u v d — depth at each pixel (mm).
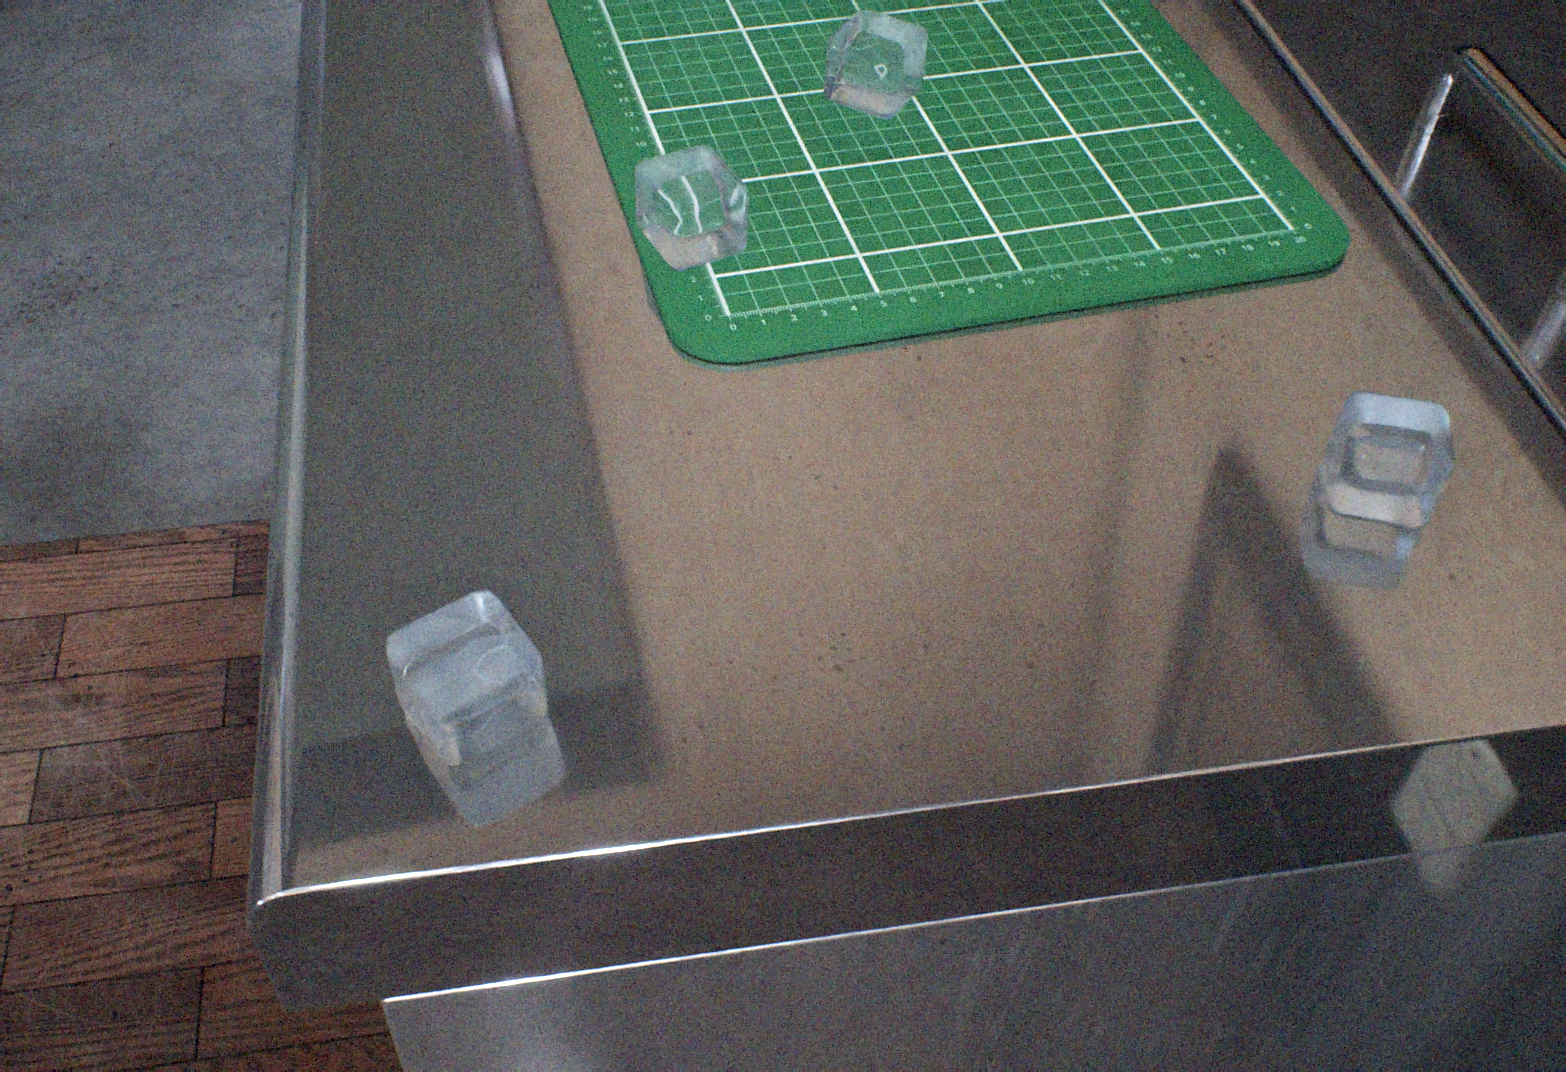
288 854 357
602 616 407
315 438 450
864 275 505
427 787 370
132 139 1950
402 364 474
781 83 584
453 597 410
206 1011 1164
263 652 407
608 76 584
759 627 406
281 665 396
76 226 1824
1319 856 422
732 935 399
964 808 372
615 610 409
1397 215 545
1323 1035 519
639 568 419
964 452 454
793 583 417
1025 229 524
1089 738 385
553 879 364
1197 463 453
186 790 1297
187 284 1756
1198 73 597
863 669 398
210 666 1386
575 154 554
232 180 1896
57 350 1672
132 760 1316
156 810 1283
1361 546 432
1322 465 454
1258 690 397
